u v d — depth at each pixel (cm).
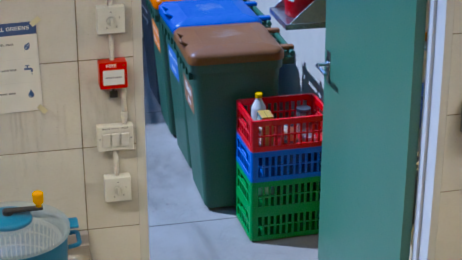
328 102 499.5
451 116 389.5
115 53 353.3
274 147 537.2
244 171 552.4
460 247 412.2
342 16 468.5
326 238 521.6
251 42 558.7
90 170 367.0
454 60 381.1
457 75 383.6
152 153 655.6
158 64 679.1
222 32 573.8
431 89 392.4
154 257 541.7
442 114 388.3
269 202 548.8
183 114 618.7
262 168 541.0
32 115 355.1
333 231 509.6
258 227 552.4
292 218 555.5
